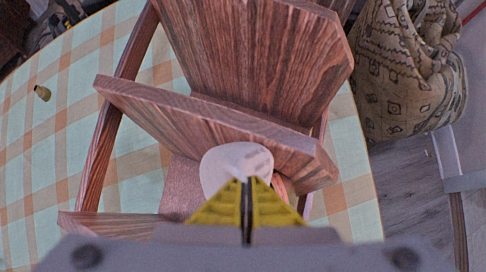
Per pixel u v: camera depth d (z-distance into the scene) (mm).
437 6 479
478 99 816
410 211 1162
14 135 412
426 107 491
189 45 283
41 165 407
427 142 1211
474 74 803
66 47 444
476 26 700
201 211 75
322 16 180
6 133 411
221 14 215
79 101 427
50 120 420
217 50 279
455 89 512
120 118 226
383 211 1156
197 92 423
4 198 391
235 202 89
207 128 187
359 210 420
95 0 602
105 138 207
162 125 227
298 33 210
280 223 74
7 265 371
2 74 1185
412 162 1195
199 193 403
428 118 536
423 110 504
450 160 1094
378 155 1191
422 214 1162
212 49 279
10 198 393
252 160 130
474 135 888
